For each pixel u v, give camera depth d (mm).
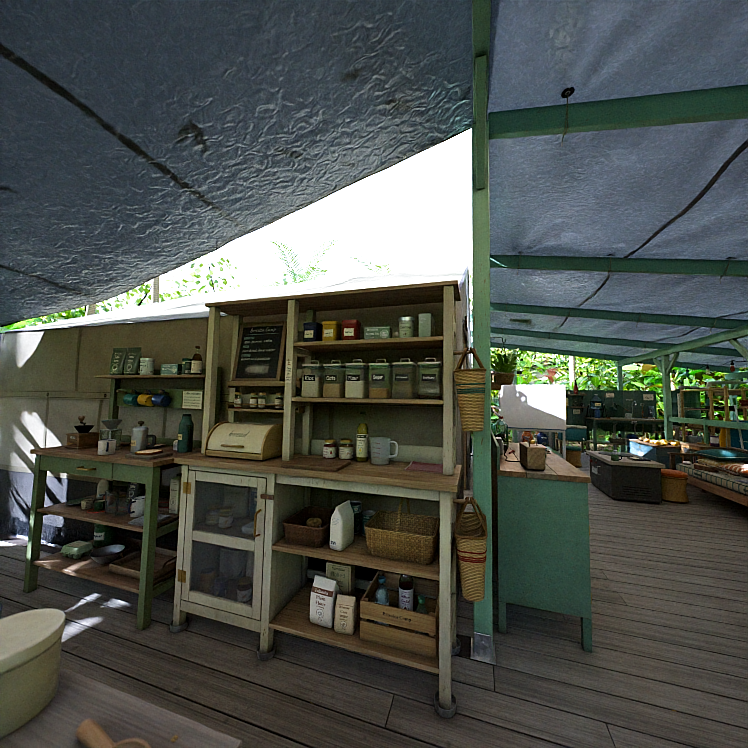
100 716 432
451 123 1896
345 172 2070
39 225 1942
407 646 1354
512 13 1373
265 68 1400
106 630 1663
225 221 2244
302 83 1492
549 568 1649
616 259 3278
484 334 1634
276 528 1573
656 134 1815
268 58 1370
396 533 1411
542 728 1203
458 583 2058
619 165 2067
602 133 1870
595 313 4923
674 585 2168
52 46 1180
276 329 2010
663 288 3665
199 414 2280
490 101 1804
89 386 2618
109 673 1407
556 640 1648
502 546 1723
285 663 1477
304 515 1769
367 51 1434
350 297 1695
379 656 1345
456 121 1891
